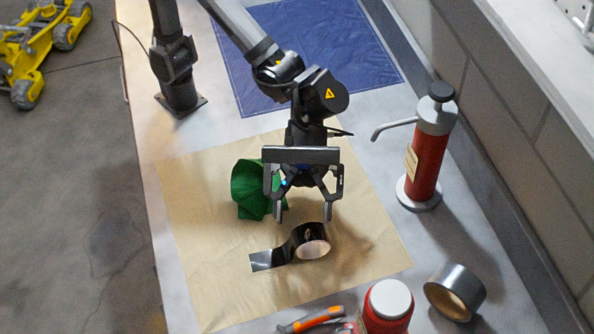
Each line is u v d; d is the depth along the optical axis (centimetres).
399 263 107.1
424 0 121.4
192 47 121.3
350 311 101.6
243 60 140.7
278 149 95.1
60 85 264.5
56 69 271.2
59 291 201.4
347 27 147.8
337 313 97.8
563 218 90.5
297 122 99.8
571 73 67.7
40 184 230.1
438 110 97.0
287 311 101.7
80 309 197.3
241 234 111.3
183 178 119.4
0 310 196.7
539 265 96.8
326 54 141.6
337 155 94.4
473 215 113.3
